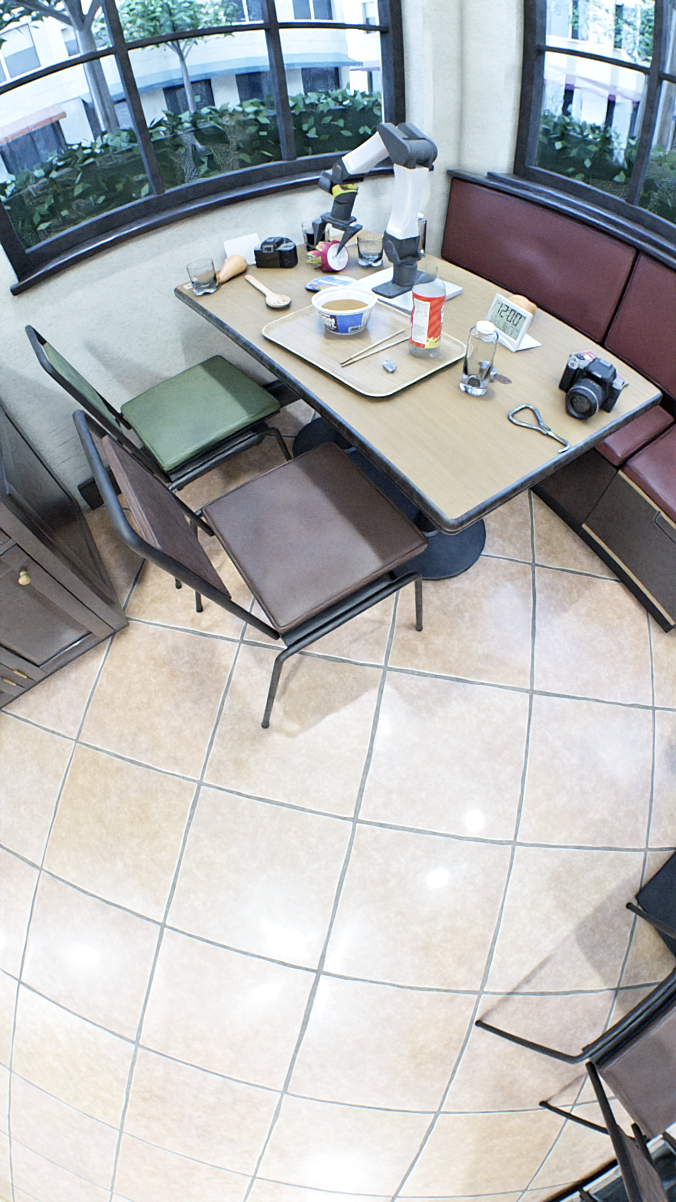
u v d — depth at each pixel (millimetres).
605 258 960
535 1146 538
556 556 1407
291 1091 757
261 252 1065
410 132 593
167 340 1317
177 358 1396
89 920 1019
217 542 1547
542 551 1420
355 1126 679
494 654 1282
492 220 1203
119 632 1427
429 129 984
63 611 1134
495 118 867
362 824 1111
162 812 1162
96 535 1623
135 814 1163
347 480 1018
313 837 1106
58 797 1195
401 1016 854
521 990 843
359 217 1245
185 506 956
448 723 1208
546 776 1108
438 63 719
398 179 690
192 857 1101
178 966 957
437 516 659
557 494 1375
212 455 1161
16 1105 646
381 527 949
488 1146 576
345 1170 583
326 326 882
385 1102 718
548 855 1010
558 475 1321
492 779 1126
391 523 953
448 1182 509
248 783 1185
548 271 1174
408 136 606
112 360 1260
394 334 868
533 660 1263
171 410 1205
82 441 581
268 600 902
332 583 905
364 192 1158
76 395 816
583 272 1062
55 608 1103
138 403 1240
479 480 677
